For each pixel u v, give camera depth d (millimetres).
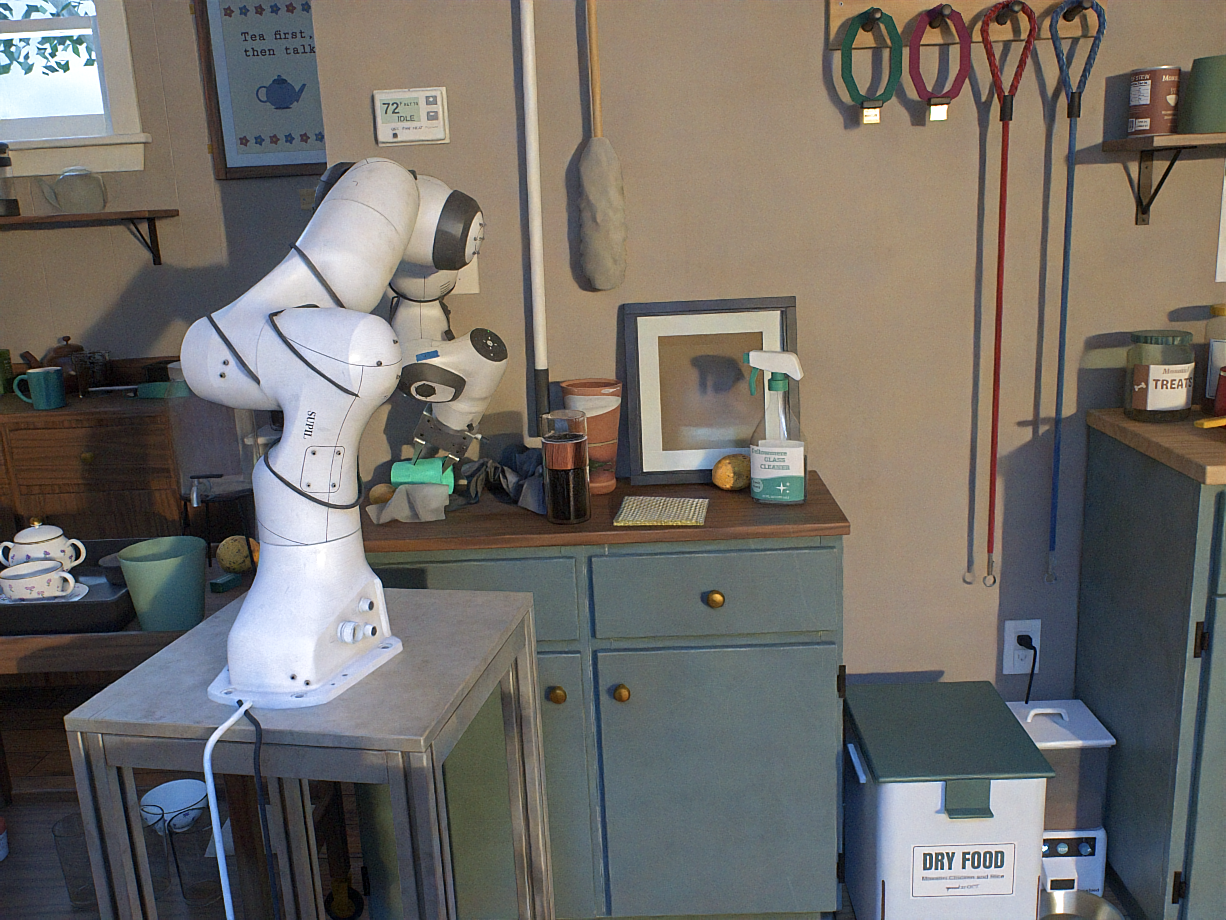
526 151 1915
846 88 1862
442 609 1349
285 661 1114
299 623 1127
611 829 1887
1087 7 1786
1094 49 1831
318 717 1077
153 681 1179
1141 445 1802
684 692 1822
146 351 3072
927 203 1960
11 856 1871
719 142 1943
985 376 2032
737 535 1752
